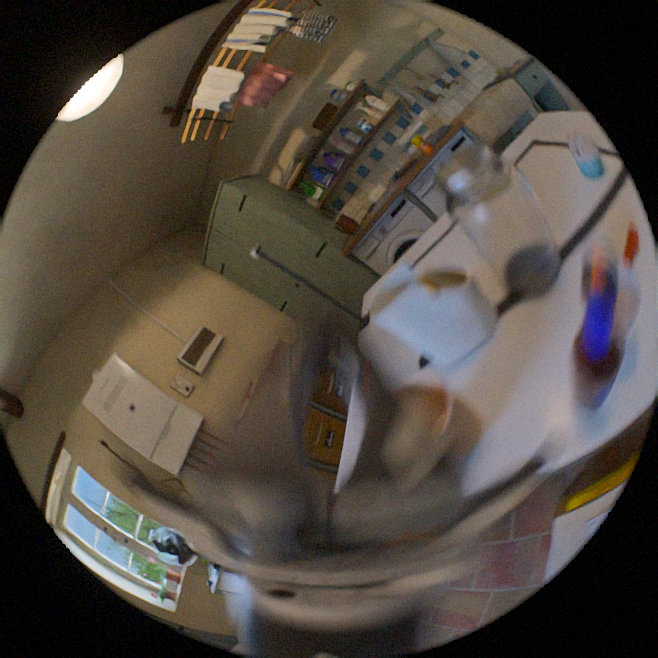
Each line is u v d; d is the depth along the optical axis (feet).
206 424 3.780
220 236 5.132
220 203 4.381
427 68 1.795
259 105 2.394
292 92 3.161
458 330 0.958
